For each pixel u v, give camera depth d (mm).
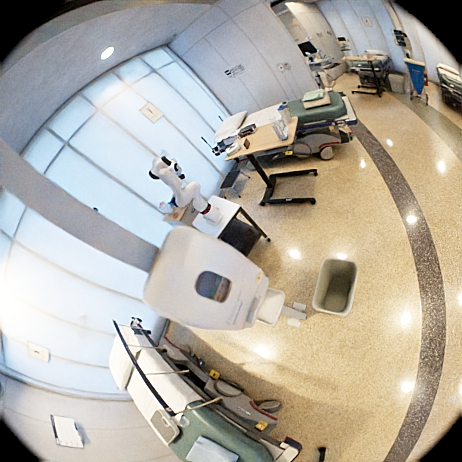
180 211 1830
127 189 1682
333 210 1544
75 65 449
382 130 1409
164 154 1976
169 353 1455
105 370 1405
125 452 531
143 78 1432
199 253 265
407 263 869
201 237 271
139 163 1743
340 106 1130
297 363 1105
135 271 1847
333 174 1712
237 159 1594
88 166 1280
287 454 346
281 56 1381
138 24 505
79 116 1017
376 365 699
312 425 688
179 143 2117
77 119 1012
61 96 652
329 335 1075
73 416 576
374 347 789
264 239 1929
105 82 1074
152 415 723
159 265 265
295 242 1672
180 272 252
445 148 615
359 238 1260
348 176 1570
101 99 1139
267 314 521
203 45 1438
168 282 246
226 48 1457
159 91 1681
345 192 1527
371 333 862
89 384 1161
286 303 1441
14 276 669
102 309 1509
